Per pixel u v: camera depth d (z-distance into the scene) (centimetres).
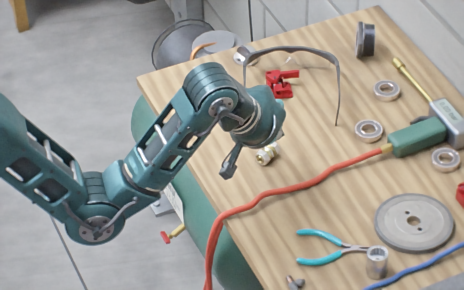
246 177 202.4
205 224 264.8
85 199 177.4
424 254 188.3
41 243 303.0
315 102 215.9
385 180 200.7
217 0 328.9
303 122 212.1
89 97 344.3
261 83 220.3
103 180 182.2
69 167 180.5
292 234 192.5
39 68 354.9
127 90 346.0
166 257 298.3
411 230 190.8
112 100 343.0
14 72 353.9
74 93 345.8
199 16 343.3
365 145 207.2
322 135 209.4
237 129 179.1
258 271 187.1
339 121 212.0
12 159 169.1
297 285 183.9
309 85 219.4
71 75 351.9
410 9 225.6
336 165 201.7
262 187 200.5
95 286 291.9
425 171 202.0
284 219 195.0
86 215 178.5
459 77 215.8
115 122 336.0
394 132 204.6
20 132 167.5
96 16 372.8
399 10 230.0
